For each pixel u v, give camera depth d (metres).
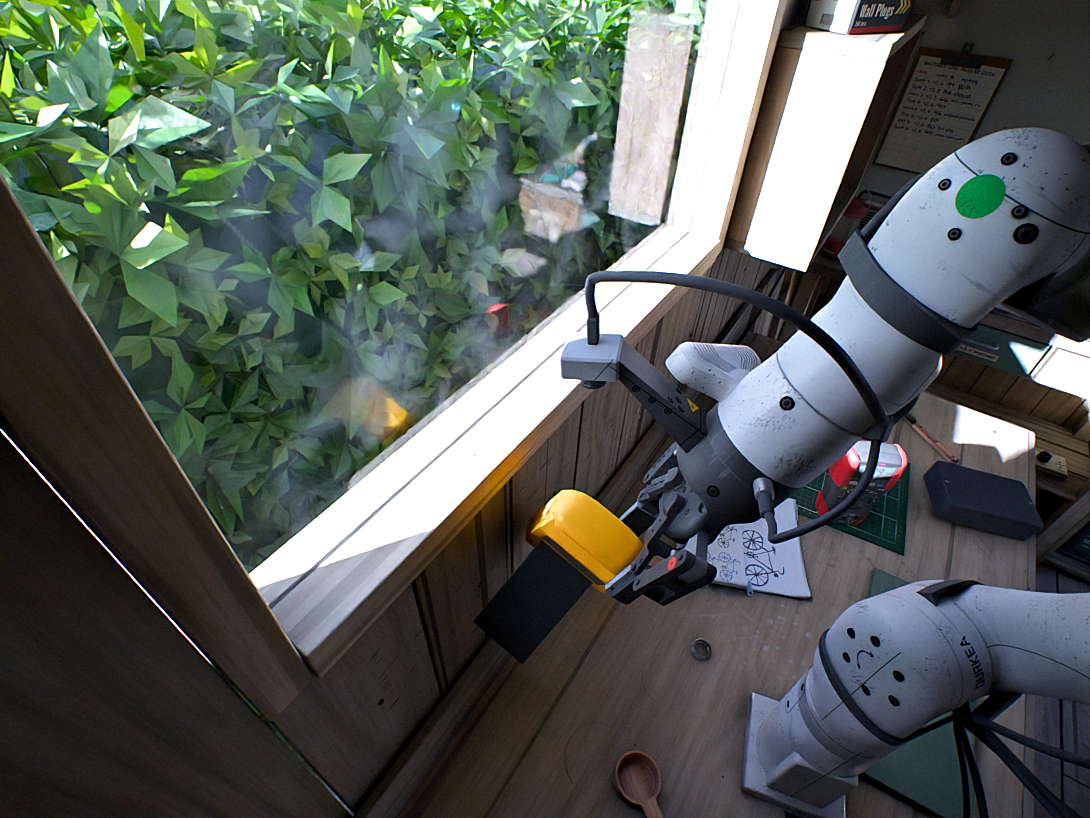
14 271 0.152
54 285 0.161
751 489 0.336
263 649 0.309
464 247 1.128
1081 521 1.692
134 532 0.214
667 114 1.911
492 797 0.608
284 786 0.401
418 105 0.875
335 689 0.409
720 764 0.637
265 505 0.948
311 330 0.966
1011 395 1.925
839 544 0.866
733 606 0.785
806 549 0.858
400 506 0.430
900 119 1.624
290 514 1.061
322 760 0.437
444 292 1.147
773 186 0.761
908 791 0.609
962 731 0.438
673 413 0.348
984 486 0.899
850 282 0.288
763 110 0.716
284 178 0.809
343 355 0.968
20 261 0.152
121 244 0.599
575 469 0.689
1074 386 1.465
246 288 0.870
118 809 0.272
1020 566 0.843
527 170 1.200
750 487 0.336
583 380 0.357
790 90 0.687
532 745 0.648
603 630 0.754
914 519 0.906
